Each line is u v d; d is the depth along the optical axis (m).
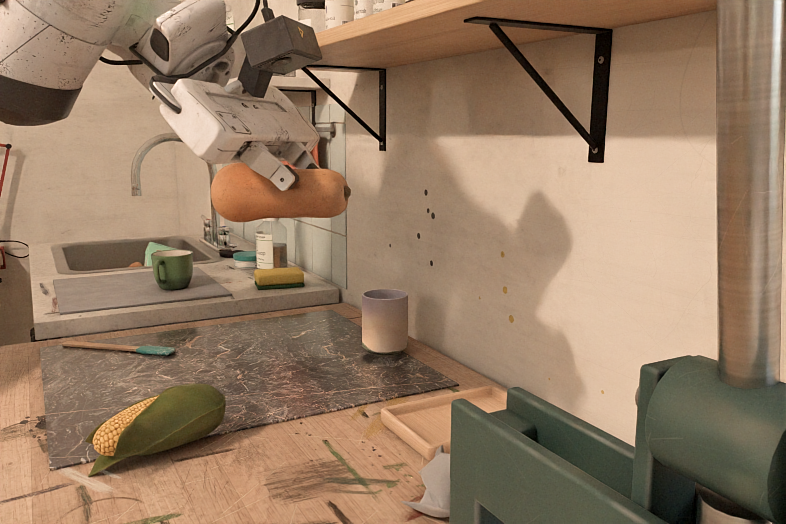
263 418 0.801
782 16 0.168
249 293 1.346
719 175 0.185
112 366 0.978
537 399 0.313
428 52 0.917
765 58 0.170
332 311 1.278
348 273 1.367
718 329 0.198
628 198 0.711
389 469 0.688
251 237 1.944
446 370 0.973
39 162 2.608
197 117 0.562
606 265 0.746
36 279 1.467
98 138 2.689
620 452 0.265
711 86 0.616
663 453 0.210
